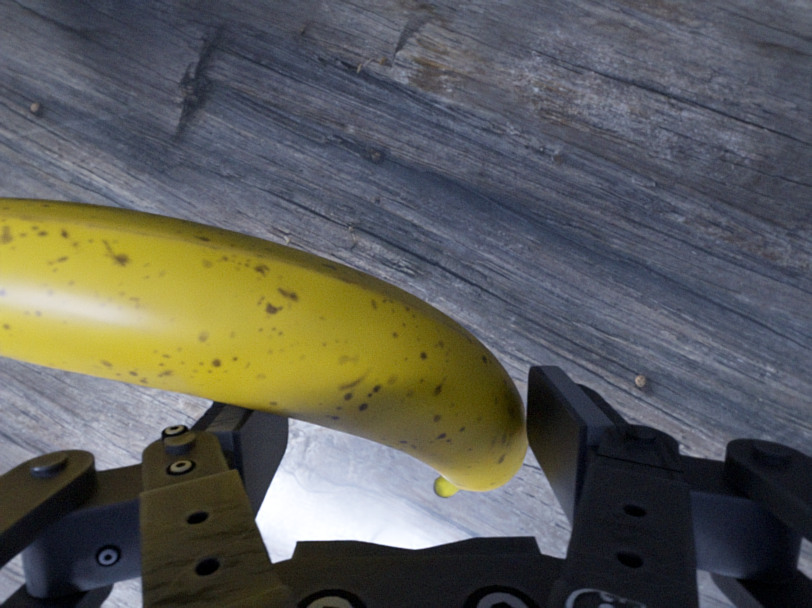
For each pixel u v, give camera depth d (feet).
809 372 0.910
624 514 0.191
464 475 0.425
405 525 0.931
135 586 0.956
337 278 0.317
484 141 1.026
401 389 0.326
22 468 0.261
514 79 1.040
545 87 1.031
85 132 1.106
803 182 0.960
